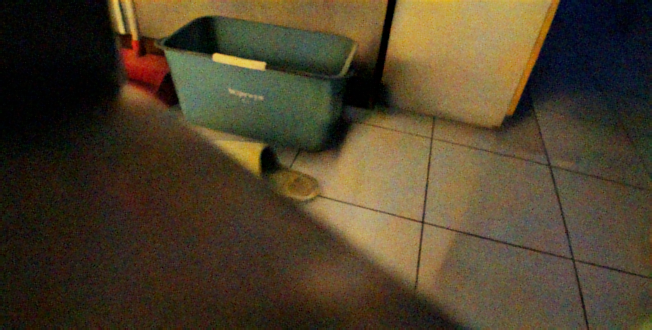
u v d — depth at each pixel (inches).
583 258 28.14
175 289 3.38
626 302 25.26
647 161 38.91
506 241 28.94
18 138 5.78
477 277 26.27
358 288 4.22
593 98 49.00
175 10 40.81
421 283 25.59
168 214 4.34
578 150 39.20
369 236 28.29
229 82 32.06
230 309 3.34
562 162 37.31
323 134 33.71
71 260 3.42
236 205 4.98
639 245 29.50
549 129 41.81
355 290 4.16
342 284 4.17
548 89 49.47
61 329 2.78
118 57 10.31
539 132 41.13
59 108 7.18
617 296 25.62
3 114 6.63
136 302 3.16
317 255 4.54
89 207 4.17
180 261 3.71
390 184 32.80
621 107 48.00
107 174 4.87
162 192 4.74
